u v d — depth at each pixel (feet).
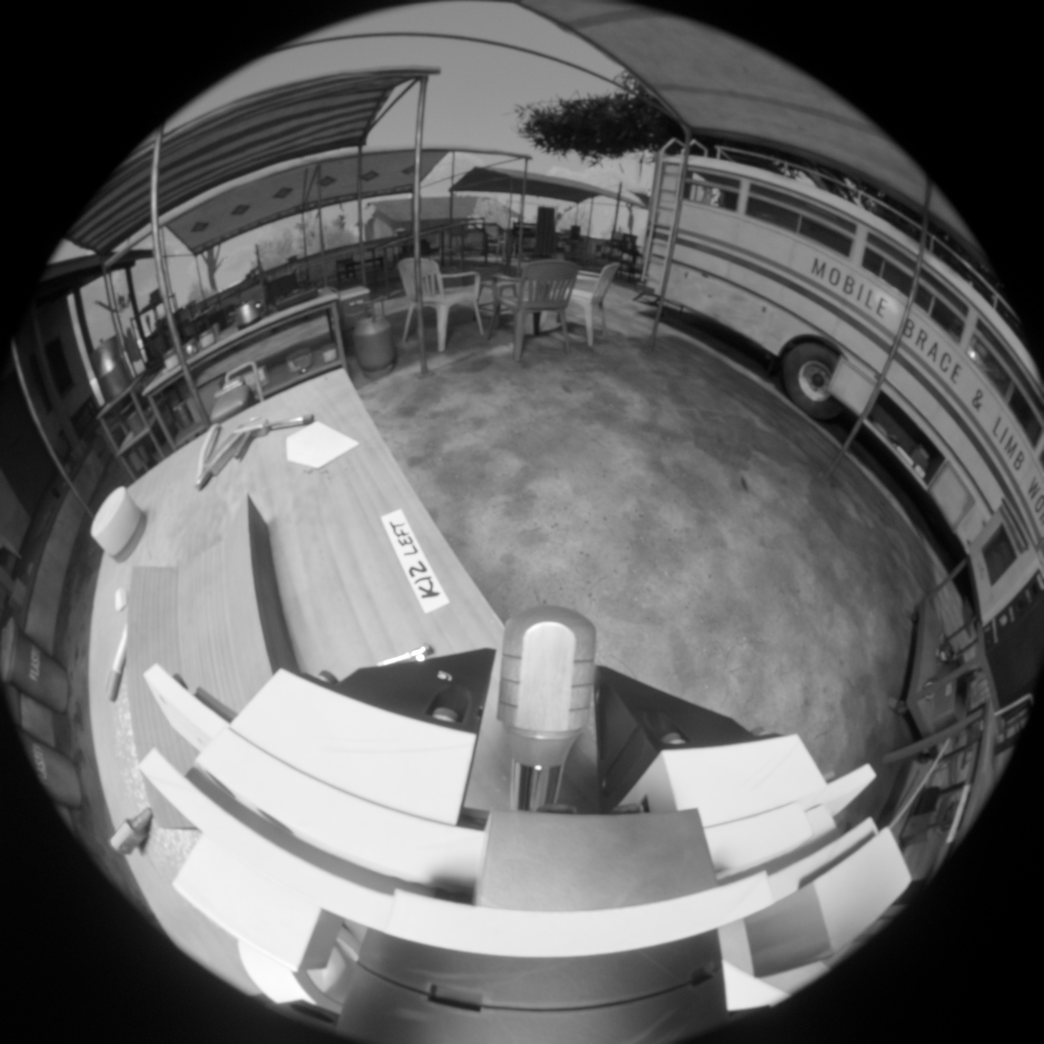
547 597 3.977
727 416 7.303
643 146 9.634
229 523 1.127
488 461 5.423
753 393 8.778
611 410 6.718
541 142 11.329
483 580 4.072
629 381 7.773
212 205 6.207
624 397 7.166
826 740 2.527
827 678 3.131
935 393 3.351
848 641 3.467
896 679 2.799
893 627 3.502
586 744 0.759
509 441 5.784
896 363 4.397
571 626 0.328
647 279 11.021
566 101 6.575
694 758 0.166
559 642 0.322
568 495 5.042
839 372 6.364
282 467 1.358
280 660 0.706
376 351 6.703
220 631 0.782
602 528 4.683
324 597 0.976
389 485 1.302
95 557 3.220
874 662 3.132
